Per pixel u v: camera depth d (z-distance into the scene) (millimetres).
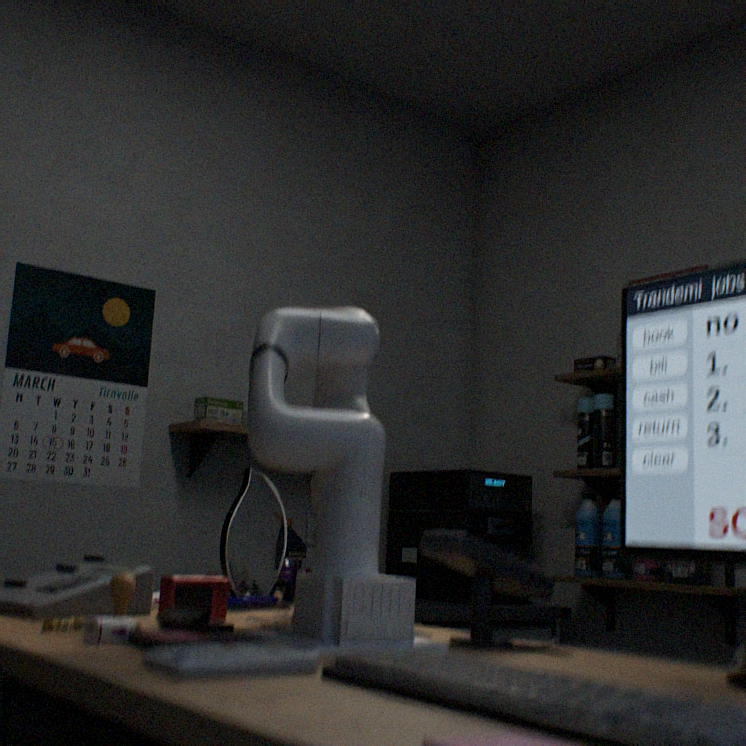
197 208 3113
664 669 1122
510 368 3612
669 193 3153
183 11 3109
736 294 1031
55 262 2812
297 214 3346
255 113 3285
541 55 3279
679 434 1062
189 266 3073
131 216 2971
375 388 3472
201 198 3125
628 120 3332
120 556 2837
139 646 1088
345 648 1120
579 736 660
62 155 2859
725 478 1011
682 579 2783
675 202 3130
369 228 3533
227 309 3140
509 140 3790
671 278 1100
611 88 3413
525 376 3546
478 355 3758
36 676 995
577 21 3058
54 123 2854
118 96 2987
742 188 2943
